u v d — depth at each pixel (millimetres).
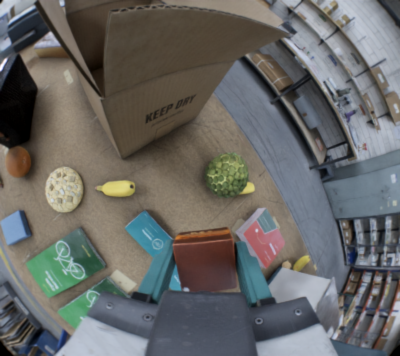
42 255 175
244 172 309
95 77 314
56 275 177
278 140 1890
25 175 201
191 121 401
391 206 1091
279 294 292
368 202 1499
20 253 149
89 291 201
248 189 380
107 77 86
